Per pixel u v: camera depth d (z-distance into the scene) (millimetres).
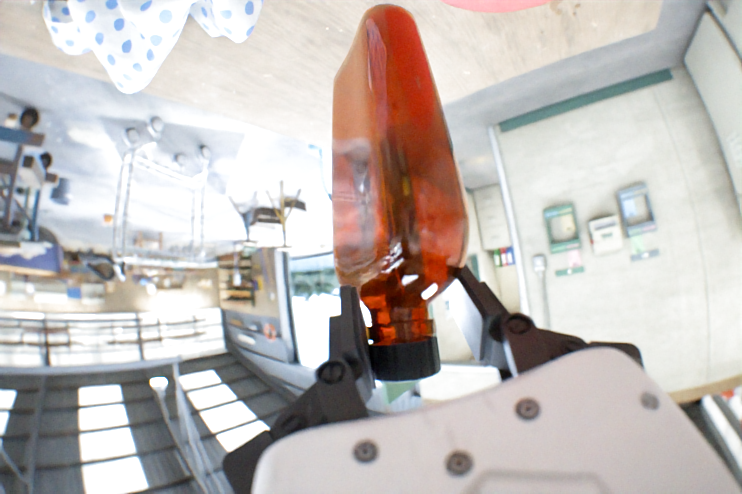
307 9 287
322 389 73
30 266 1966
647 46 1266
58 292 5534
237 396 7616
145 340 7684
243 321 10287
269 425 6416
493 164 3406
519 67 445
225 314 11430
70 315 5832
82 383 4805
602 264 1683
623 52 1355
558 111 1989
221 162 2279
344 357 86
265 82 404
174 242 6275
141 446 3774
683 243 1344
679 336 1240
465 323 114
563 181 1931
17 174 751
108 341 6539
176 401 6228
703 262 1230
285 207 3605
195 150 1967
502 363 91
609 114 1756
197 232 5288
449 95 521
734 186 1045
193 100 399
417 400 5481
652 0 261
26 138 801
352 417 64
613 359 52
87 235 4290
